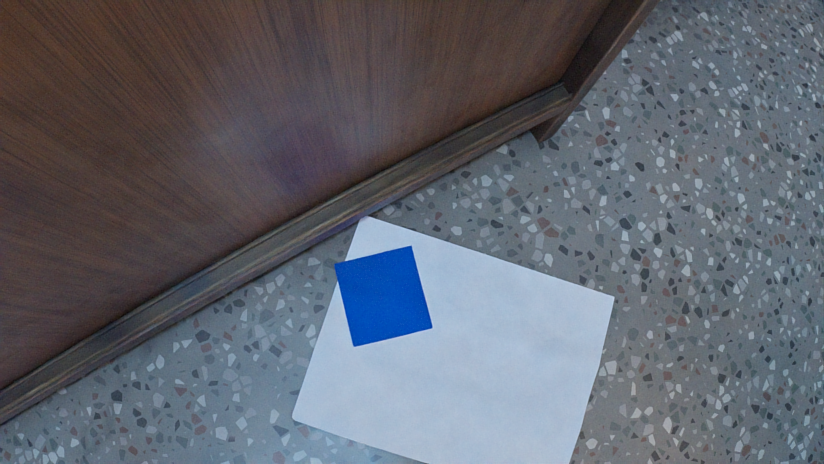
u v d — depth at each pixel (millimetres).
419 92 272
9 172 139
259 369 437
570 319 451
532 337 445
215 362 438
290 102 210
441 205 474
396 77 241
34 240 184
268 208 314
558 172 484
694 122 502
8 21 92
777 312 454
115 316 333
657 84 511
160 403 428
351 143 290
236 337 443
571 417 429
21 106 119
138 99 150
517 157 486
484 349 443
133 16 117
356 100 242
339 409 430
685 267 464
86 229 204
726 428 426
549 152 488
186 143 193
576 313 452
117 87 139
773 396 433
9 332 246
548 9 250
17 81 110
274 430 425
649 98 506
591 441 426
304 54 182
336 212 364
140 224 232
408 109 287
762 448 421
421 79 258
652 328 450
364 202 361
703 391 435
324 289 455
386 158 349
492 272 460
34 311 243
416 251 463
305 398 432
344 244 464
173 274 325
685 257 466
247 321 447
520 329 447
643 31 528
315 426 424
